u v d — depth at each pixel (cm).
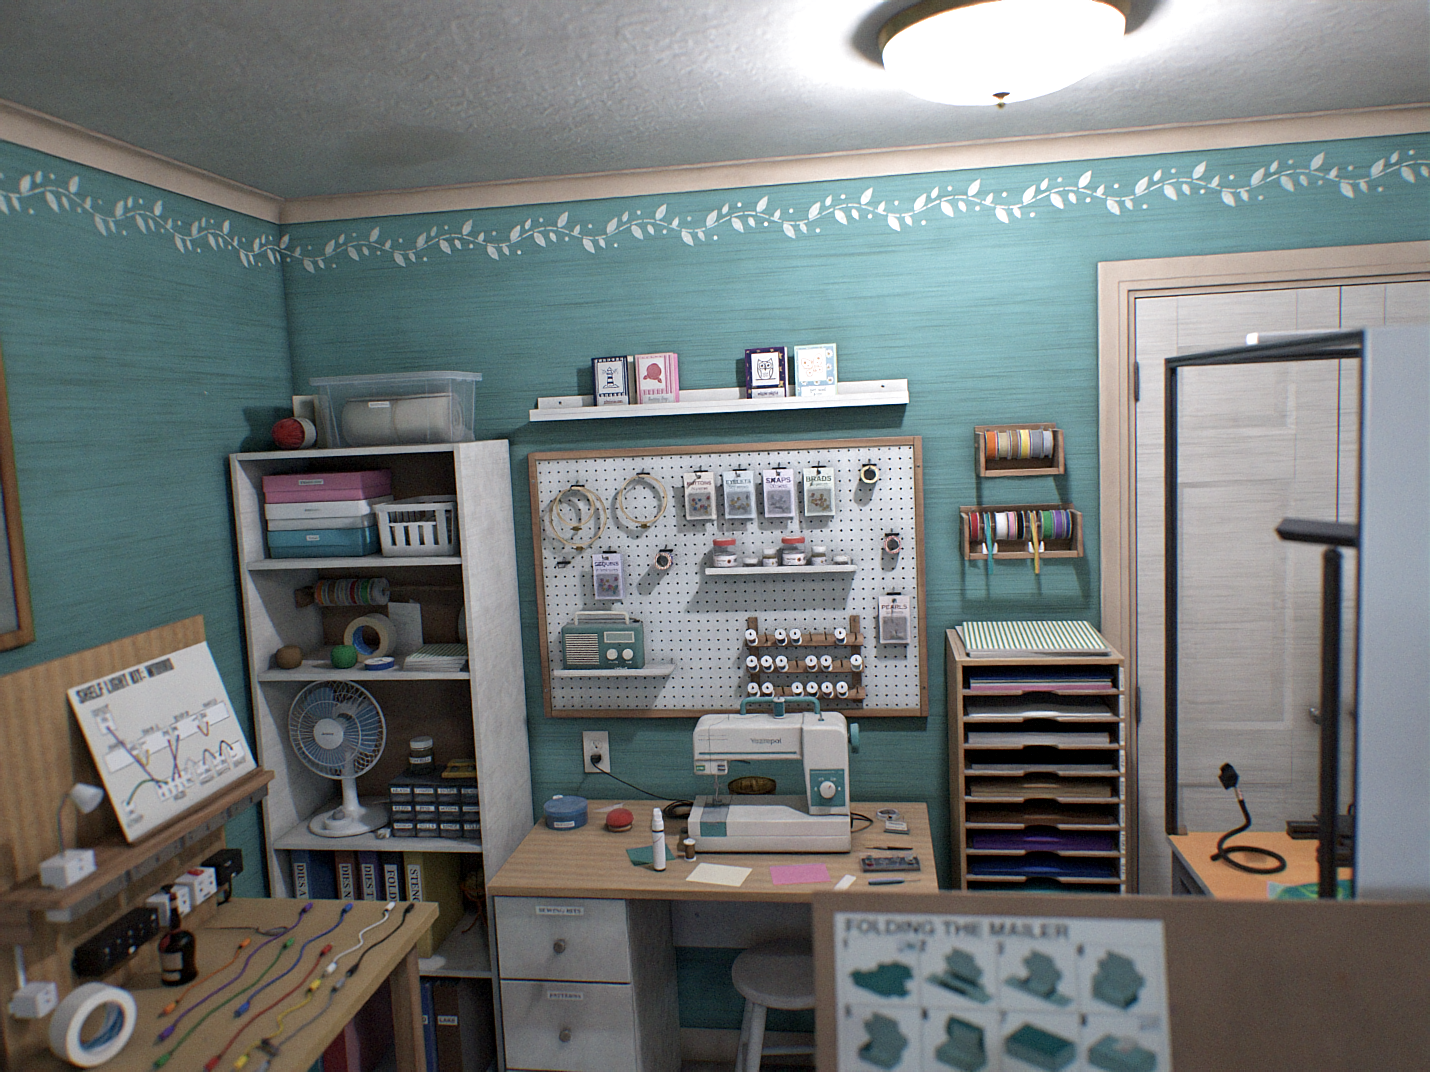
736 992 295.6
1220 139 252.2
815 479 269.9
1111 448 263.2
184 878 210.7
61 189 212.5
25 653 200.0
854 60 192.9
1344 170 249.9
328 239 289.1
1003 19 161.5
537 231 280.2
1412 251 248.2
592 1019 243.2
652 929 264.8
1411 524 134.5
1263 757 267.4
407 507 258.5
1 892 168.5
